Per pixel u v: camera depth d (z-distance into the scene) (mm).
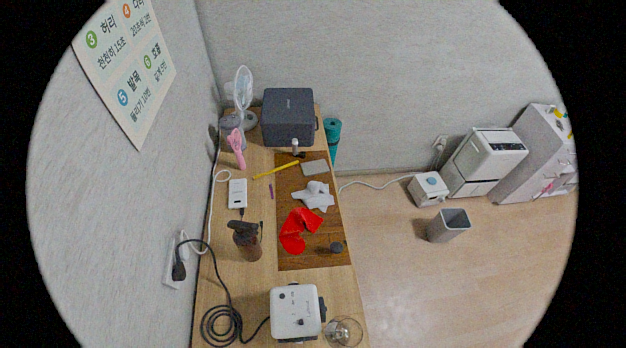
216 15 876
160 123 585
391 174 1884
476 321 1239
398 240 1551
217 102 1148
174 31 661
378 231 1589
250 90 1017
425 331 1223
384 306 1309
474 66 1142
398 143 1614
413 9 905
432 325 1240
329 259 771
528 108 1325
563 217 1644
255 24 924
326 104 1299
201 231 831
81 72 315
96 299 325
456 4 878
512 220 1638
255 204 895
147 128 512
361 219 1642
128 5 408
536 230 1583
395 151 1682
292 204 894
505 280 1375
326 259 771
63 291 260
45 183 254
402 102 1325
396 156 1731
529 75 1175
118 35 393
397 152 1694
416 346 1179
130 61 442
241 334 634
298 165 1010
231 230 830
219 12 868
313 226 837
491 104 1365
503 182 1604
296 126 974
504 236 1561
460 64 1132
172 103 657
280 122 964
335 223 849
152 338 458
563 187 1658
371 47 1046
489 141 1328
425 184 1617
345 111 1350
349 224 1618
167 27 614
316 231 829
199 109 886
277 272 746
